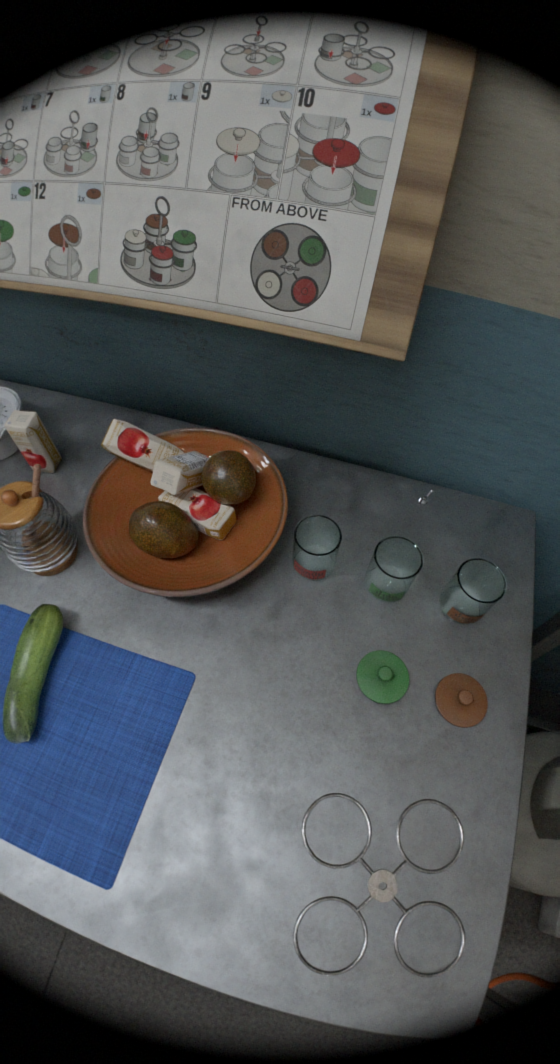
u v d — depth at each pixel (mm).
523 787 797
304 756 513
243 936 417
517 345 515
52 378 821
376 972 401
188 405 776
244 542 616
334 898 435
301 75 296
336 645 582
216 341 646
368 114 300
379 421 679
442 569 645
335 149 316
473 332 520
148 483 664
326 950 412
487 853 461
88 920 416
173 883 440
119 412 789
